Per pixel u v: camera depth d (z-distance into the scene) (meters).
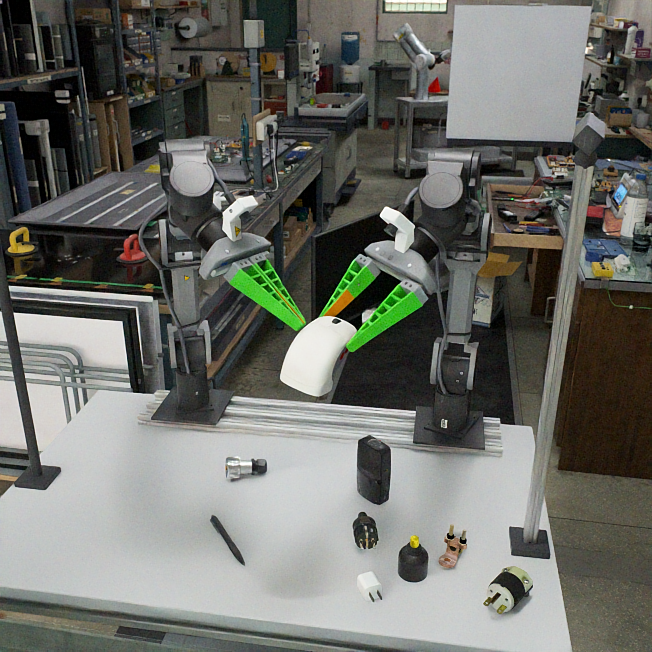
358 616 1.056
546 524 1.243
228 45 10.675
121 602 1.081
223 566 1.148
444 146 8.303
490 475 1.371
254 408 1.583
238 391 3.435
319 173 4.933
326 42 10.510
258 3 10.637
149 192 3.613
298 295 4.554
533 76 4.807
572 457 2.837
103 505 1.285
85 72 6.048
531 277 4.519
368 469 1.264
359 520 1.196
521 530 1.211
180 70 8.172
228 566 1.148
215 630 1.092
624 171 4.171
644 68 5.976
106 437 1.484
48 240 2.862
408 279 0.993
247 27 3.431
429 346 3.887
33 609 1.132
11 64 4.826
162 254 1.308
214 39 10.073
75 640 0.953
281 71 8.245
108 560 1.159
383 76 10.555
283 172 4.106
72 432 1.500
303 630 1.046
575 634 2.126
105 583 1.113
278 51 8.424
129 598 1.086
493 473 1.377
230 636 1.088
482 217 1.287
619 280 2.515
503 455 1.432
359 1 10.216
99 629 2.135
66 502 1.292
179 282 1.394
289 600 1.083
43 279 2.460
